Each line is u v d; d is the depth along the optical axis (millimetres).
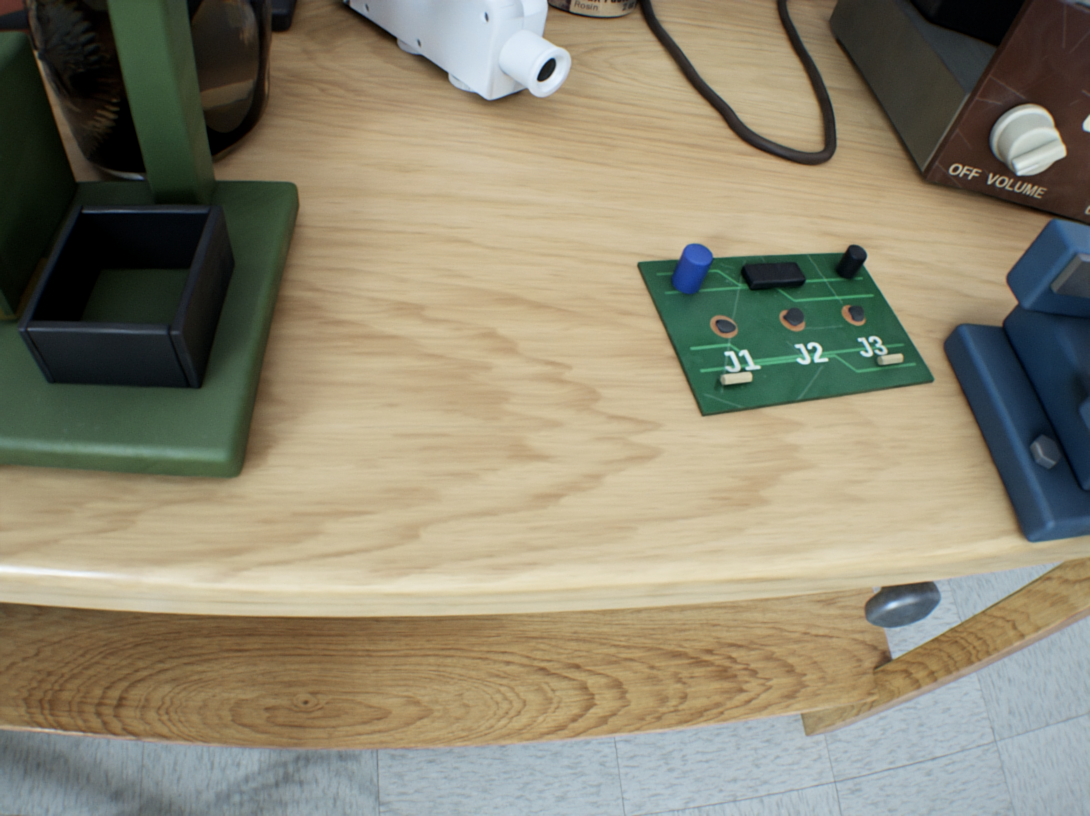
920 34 298
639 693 742
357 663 710
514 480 184
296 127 252
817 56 363
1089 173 290
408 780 823
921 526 197
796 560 185
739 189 273
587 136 276
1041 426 210
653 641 778
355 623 734
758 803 869
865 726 950
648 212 254
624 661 760
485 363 204
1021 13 229
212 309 170
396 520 172
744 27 366
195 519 163
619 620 786
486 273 224
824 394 216
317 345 198
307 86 269
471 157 256
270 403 185
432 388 196
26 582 148
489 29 247
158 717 635
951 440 218
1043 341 213
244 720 653
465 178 249
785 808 869
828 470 203
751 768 896
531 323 215
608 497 186
